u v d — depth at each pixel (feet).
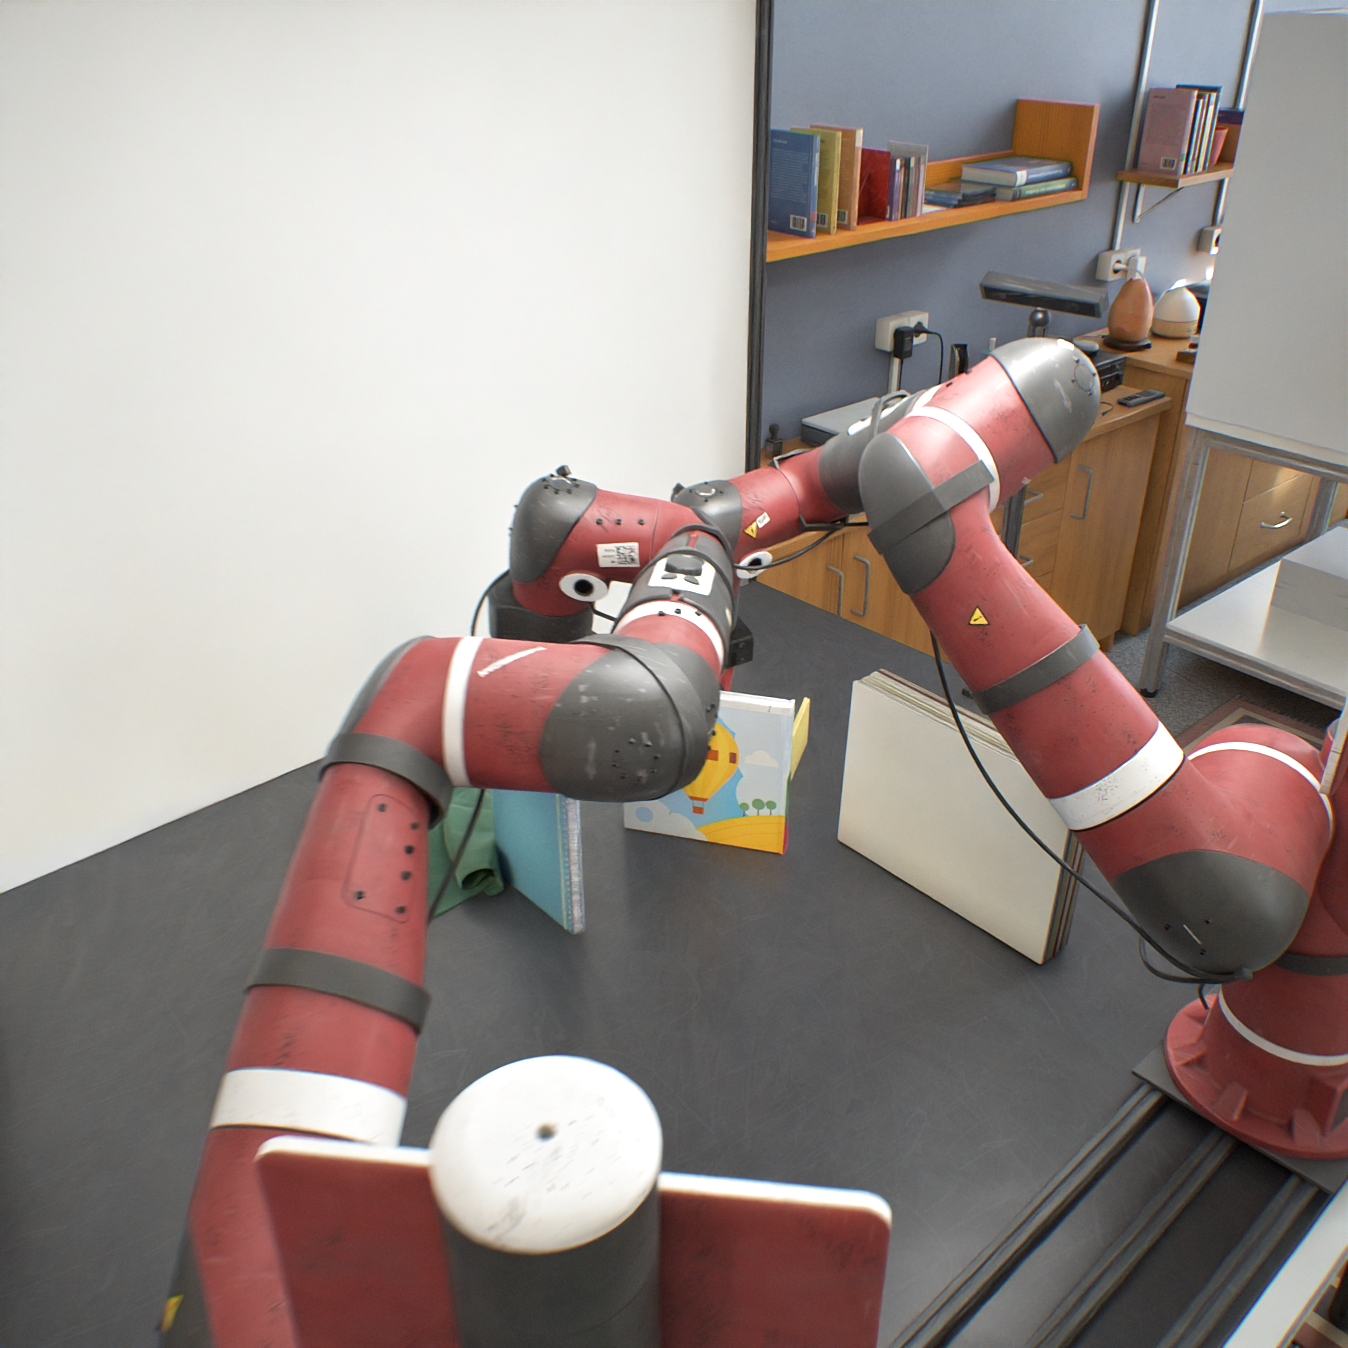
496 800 5.054
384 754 2.676
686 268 6.494
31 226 4.378
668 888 5.178
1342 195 8.850
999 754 4.621
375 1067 2.419
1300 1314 3.610
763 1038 4.463
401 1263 1.741
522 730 2.736
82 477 4.799
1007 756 4.612
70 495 4.792
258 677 5.632
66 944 4.903
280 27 4.706
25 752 5.029
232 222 4.841
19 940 4.924
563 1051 4.415
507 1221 1.412
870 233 8.745
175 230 4.709
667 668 2.782
